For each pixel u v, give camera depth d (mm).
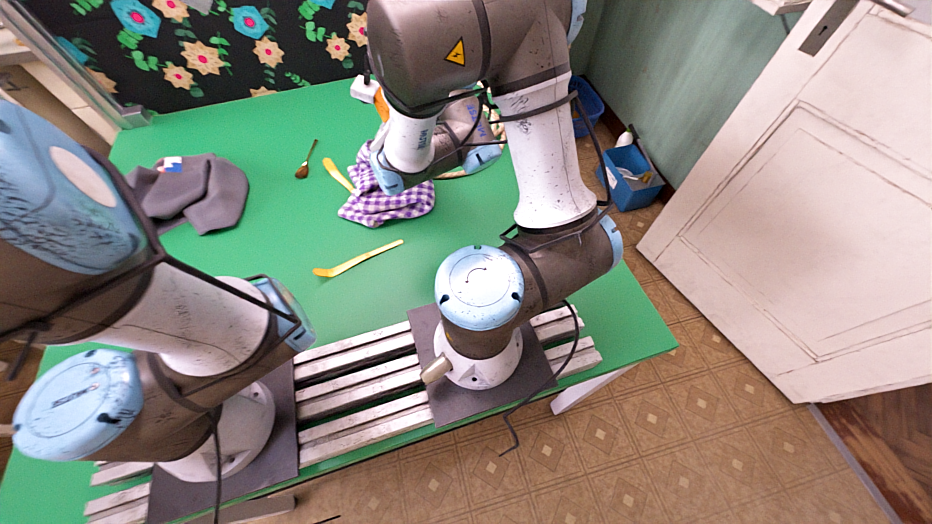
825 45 759
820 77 789
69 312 157
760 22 1098
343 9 827
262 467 433
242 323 289
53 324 157
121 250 151
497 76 293
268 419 449
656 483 1110
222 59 835
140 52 777
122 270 172
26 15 668
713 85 1304
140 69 802
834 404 1220
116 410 279
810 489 1093
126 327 195
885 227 807
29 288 136
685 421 1202
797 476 1112
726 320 1311
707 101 1344
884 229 810
